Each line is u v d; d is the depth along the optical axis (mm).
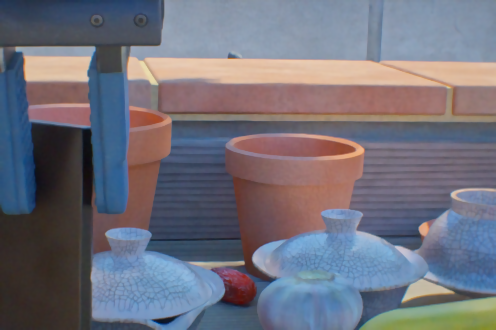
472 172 867
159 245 822
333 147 779
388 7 4235
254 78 864
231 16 4134
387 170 854
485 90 866
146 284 520
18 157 335
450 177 865
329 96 844
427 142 855
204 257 790
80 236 351
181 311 518
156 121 725
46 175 355
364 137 861
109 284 517
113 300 510
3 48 316
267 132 862
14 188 340
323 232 609
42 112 745
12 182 339
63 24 305
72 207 351
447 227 653
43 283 362
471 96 865
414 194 863
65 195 352
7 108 326
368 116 858
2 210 346
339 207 723
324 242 593
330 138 783
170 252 802
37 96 804
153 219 829
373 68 998
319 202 708
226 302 684
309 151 792
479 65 1073
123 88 325
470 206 644
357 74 929
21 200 343
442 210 870
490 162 868
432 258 653
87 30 307
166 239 835
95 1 302
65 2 302
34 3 302
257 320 649
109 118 329
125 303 509
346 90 845
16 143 333
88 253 356
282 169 694
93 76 323
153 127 660
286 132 865
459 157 862
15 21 304
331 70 962
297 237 613
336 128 872
